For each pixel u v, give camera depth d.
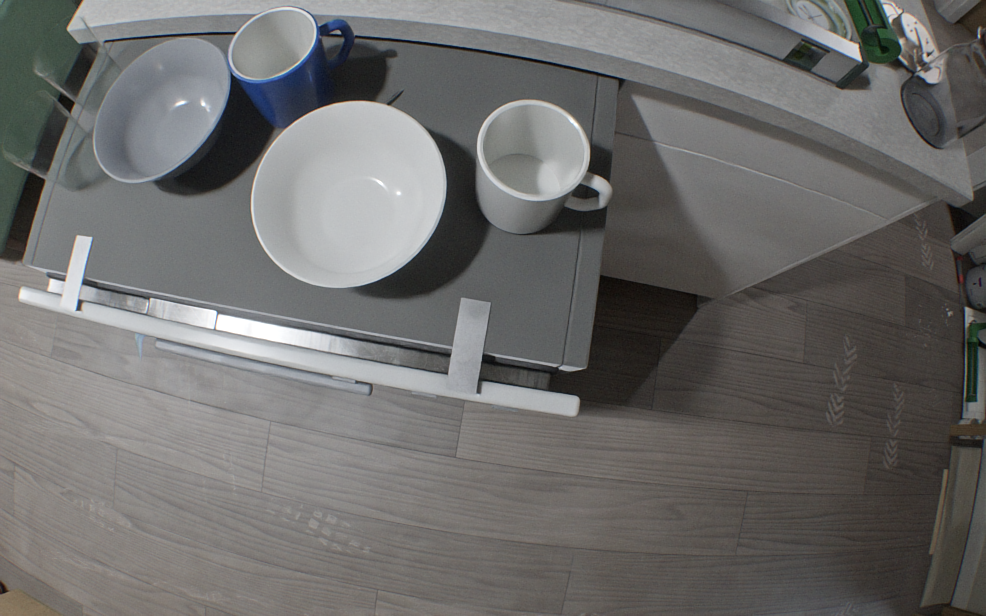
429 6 0.445
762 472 1.326
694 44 0.460
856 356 1.395
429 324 0.453
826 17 0.477
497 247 0.465
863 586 1.294
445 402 1.299
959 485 1.358
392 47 0.485
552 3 0.454
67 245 0.437
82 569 1.144
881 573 1.303
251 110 0.468
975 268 1.446
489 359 0.474
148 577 1.166
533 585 1.247
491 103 0.483
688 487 1.307
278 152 0.404
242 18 0.445
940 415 1.395
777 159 0.586
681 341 1.360
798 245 0.827
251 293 0.446
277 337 0.476
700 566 1.279
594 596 1.252
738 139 0.568
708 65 0.457
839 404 1.369
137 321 0.440
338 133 0.429
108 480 1.197
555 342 0.458
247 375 1.272
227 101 0.408
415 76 0.482
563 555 1.263
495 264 0.463
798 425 1.351
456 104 0.480
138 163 0.431
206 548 1.198
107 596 1.140
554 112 0.390
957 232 1.509
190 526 1.203
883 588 1.296
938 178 0.470
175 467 1.222
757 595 1.275
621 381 1.334
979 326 1.405
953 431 1.370
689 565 1.278
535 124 0.416
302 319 0.446
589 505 1.286
